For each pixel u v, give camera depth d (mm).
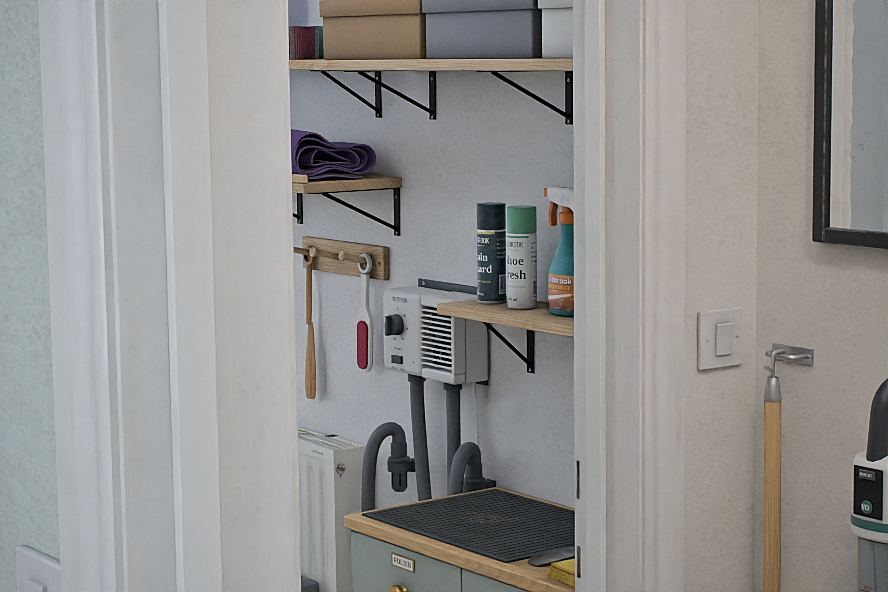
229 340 1385
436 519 3397
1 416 1509
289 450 1426
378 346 3989
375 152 3936
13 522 1508
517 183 3570
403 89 3837
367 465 3860
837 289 2694
